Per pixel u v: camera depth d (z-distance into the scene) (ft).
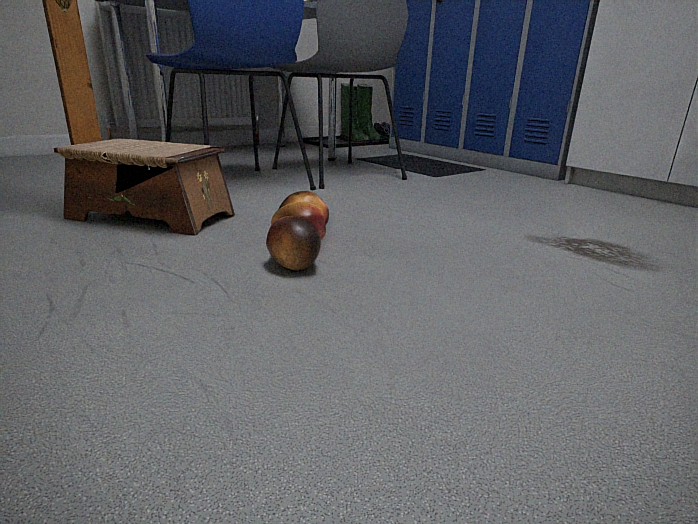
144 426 2.060
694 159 5.773
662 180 6.079
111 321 2.899
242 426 2.072
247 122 9.707
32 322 2.866
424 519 1.668
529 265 3.972
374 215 5.269
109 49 7.972
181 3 7.331
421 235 4.647
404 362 2.568
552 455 1.971
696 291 3.573
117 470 1.836
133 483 1.781
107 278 3.486
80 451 1.923
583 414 2.218
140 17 8.089
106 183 4.497
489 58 7.889
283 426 2.078
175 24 8.413
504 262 4.021
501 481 1.835
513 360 2.620
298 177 7.084
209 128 9.631
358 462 1.899
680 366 2.624
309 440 2.004
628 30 6.068
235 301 3.194
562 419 2.180
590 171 6.913
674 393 2.395
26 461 1.872
